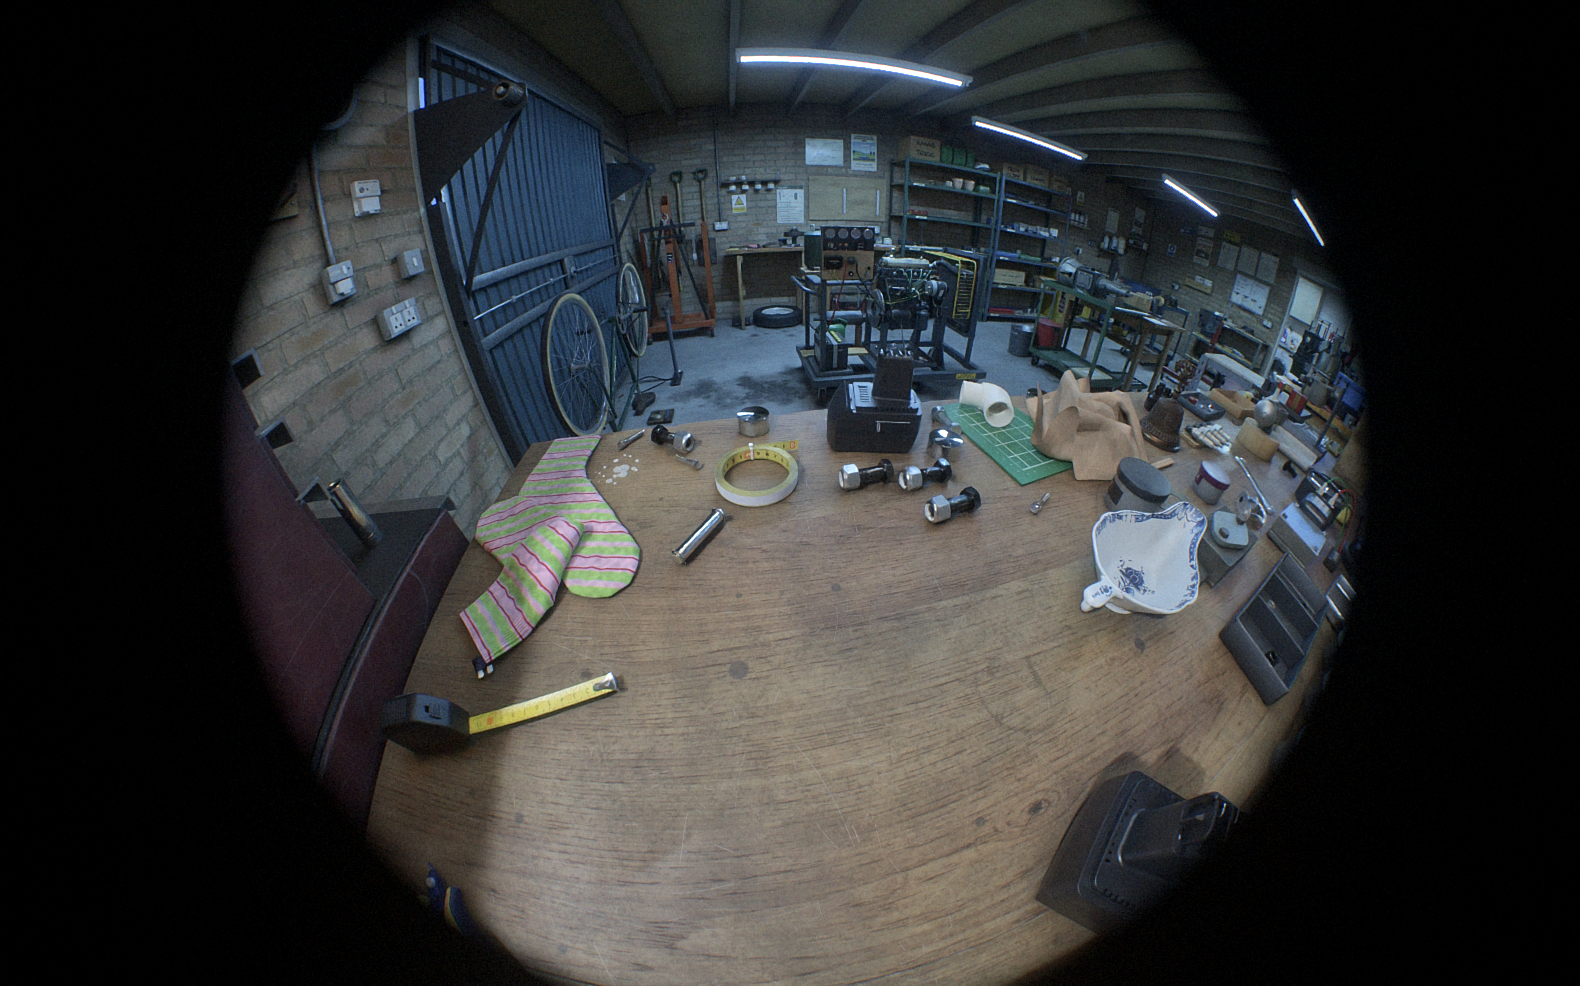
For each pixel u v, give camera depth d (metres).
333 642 0.123
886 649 0.233
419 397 0.813
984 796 0.146
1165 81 0.784
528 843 0.114
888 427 0.398
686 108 2.746
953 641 0.233
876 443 0.411
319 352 0.427
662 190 3.236
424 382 0.835
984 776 0.156
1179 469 0.373
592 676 0.213
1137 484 0.285
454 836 0.099
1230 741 0.111
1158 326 2.022
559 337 1.799
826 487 0.374
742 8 1.117
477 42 0.598
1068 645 0.216
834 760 0.175
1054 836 0.115
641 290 2.494
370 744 0.116
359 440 0.574
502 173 1.078
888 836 0.136
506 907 0.076
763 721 0.196
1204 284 3.231
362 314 0.553
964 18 0.990
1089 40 0.795
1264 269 2.166
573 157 1.741
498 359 1.244
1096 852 0.078
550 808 0.135
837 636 0.243
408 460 0.762
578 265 2.024
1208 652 0.174
